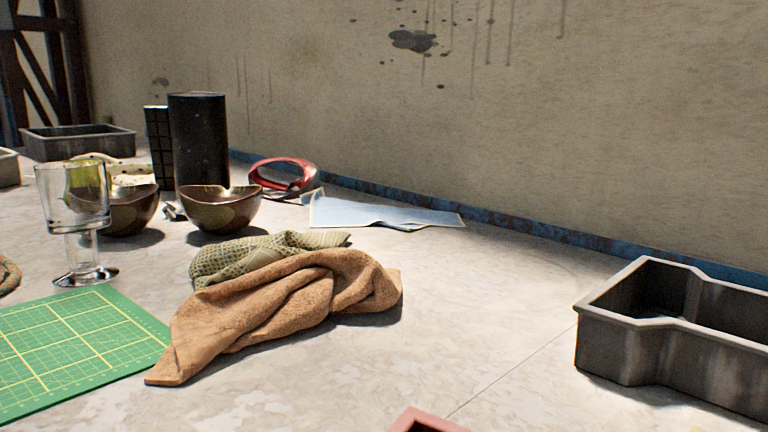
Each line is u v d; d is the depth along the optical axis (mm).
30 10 2517
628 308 590
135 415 431
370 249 807
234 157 1471
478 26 950
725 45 709
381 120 1151
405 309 617
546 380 489
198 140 982
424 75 1051
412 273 720
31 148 1428
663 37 756
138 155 1489
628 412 448
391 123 1133
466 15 962
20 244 798
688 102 751
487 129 977
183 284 673
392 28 1083
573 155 877
